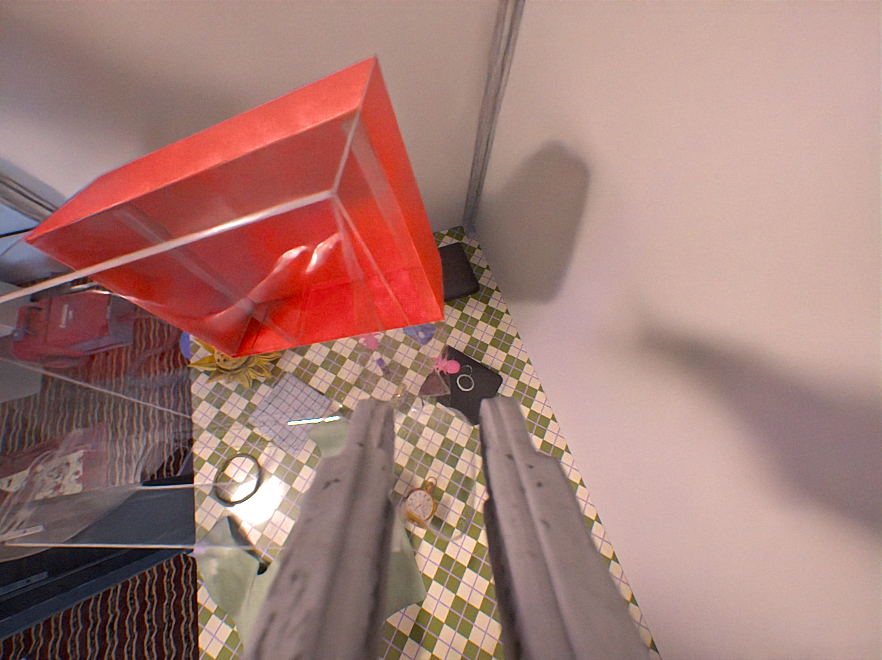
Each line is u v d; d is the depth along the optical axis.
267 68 0.294
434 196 0.520
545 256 0.380
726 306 0.192
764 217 0.162
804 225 0.148
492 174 0.460
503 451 0.071
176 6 0.241
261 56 0.284
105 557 0.649
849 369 0.147
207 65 0.279
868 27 0.116
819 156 0.137
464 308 0.556
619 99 0.223
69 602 0.577
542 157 0.330
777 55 0.141
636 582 0.389
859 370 0.144
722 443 0.221
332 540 0.054
